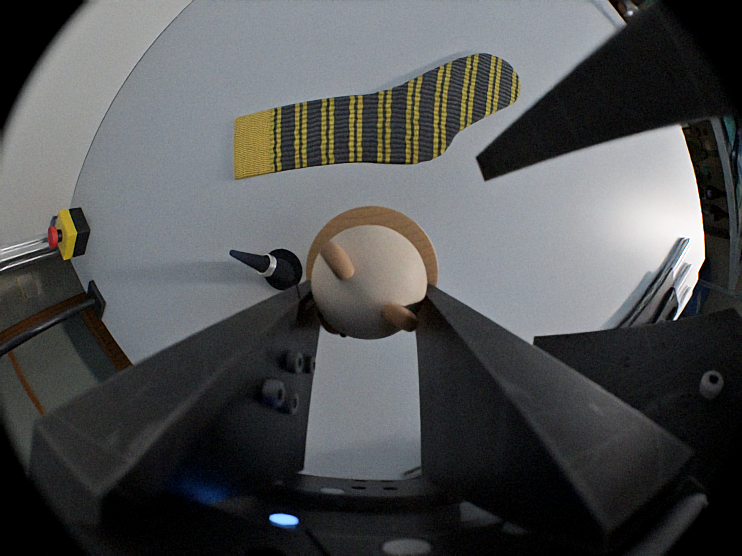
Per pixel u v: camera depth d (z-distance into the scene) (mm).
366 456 343
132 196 225
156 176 220
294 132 210
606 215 228
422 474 61
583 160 211
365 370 289
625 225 230
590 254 244
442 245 246
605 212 227
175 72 178
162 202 230
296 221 240
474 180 226
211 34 165
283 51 184
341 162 221
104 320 286
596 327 275
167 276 258
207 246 247
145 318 278
